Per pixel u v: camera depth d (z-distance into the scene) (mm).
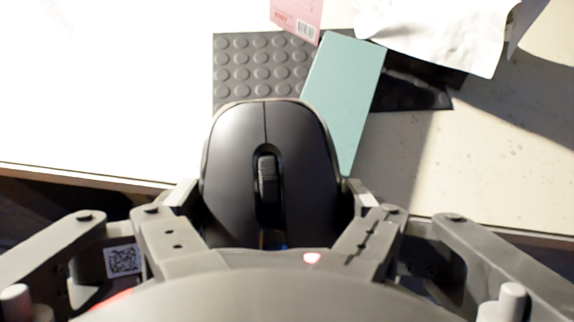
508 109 469
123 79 468
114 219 1124
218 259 78
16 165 423
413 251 120
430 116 462
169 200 135
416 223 129
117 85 464
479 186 427
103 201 1043
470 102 471
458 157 441
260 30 506
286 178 139
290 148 140
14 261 90
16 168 419
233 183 140
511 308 82
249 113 143
